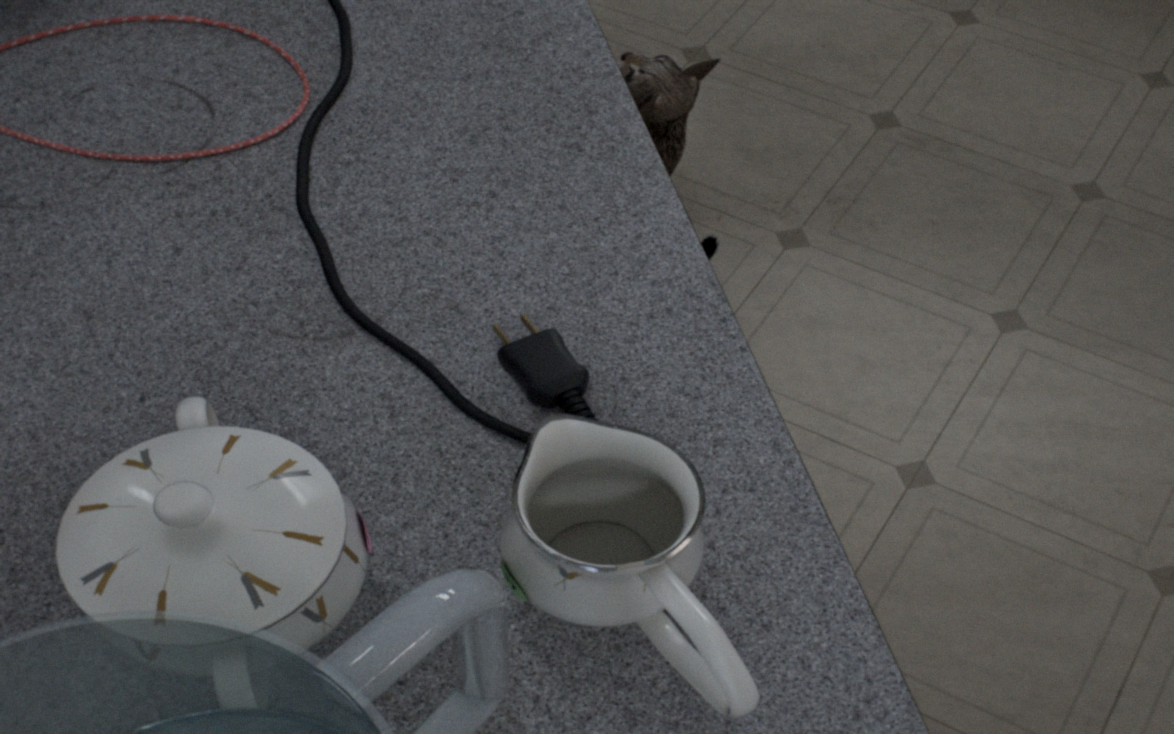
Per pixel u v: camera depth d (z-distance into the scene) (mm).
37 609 457
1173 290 1679
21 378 515
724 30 1953
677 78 1482
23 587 462
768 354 1600
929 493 1491
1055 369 1599
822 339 1616
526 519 398
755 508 489
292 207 572
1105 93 1895
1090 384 1587
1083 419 1557
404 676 447
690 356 530
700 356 530
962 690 1352
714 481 496
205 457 403
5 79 614
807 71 1905
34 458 493
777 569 475
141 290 542
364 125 603
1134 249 1718
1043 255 1708
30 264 549
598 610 415
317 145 594
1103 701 1350
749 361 529
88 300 538
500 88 620
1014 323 1640
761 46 1934
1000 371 1595
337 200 575
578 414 499
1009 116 1861
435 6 654
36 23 638
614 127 606
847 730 440
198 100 609
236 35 637
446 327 535
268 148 592
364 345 529
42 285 542
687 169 1782
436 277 551
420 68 626
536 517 461
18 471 490
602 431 415
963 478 1504
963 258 1701
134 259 552
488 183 583
